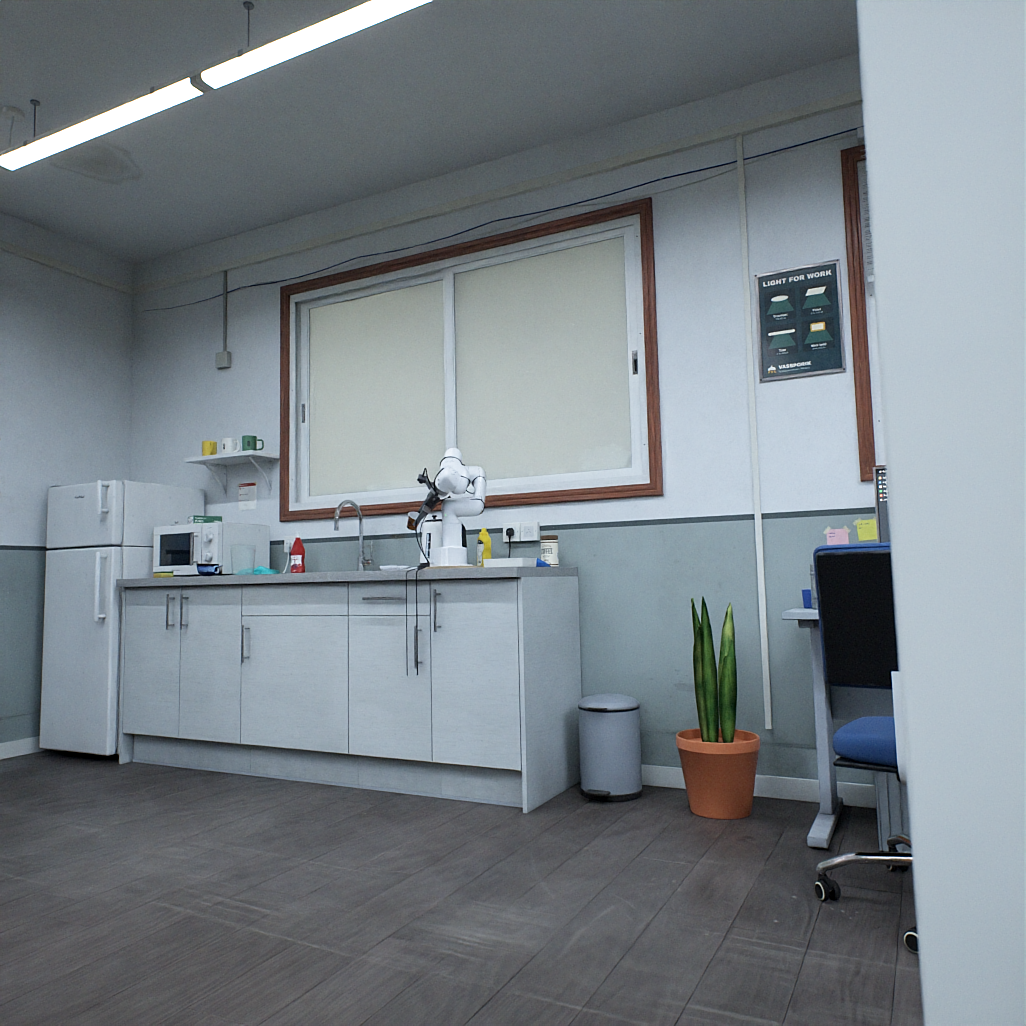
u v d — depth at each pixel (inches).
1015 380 17.39
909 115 18.74
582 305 146.07
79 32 118.27
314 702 137.47
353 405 170.05
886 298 18.67
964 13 18.38
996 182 17.83
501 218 153.98
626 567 137.55
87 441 187.52
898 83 18.90
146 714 155.80
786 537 126.04
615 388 141.99
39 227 180.56
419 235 162.48
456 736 124.42
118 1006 66.30
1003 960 16.75
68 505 169.26
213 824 116.30
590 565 140.56
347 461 169.69
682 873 92.92
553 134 147.37
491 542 149.84
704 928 78.32
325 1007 65.27
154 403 194.69
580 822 113.19
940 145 18.39
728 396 131.77
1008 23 17.96
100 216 176.06
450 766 127.44
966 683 17.39
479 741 122.55
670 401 136.17
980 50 18.17
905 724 17.90
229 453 170.12
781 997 65.32
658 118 140.89
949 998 17.13
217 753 150.14
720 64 128.51
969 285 17.92
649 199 139.72
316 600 138.89
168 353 193.72
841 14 117.86
